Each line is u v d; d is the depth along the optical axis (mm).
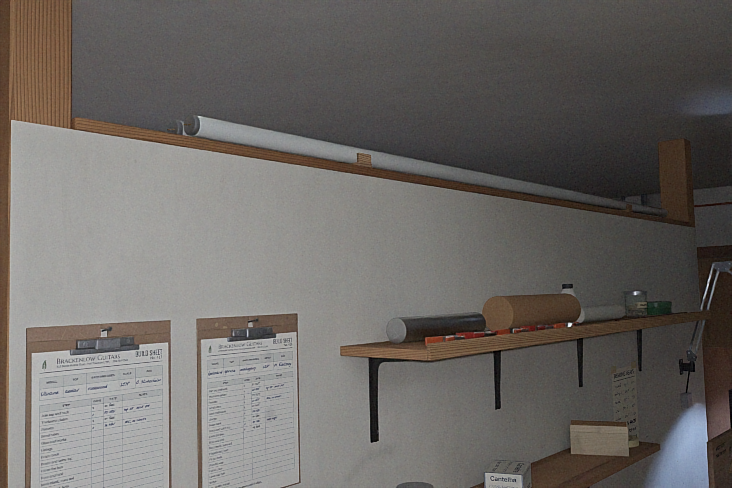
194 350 1191
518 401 1966
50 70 1038
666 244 2928
